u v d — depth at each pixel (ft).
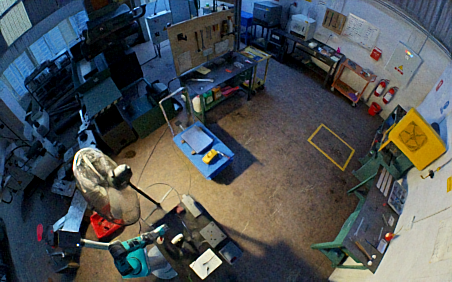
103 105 6.975
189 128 8.780
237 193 8.023
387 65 7.739
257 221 7.321
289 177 8.378
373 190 5.005
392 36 6.509
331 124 10.150
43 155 7.156
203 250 4.616
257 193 8.003
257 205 7.704
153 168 8.712
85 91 7.669
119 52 10.651
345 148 9.198
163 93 8.814
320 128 9.971
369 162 7.015
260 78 12.430
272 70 13.035
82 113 10.738
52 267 5.247
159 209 7.607
